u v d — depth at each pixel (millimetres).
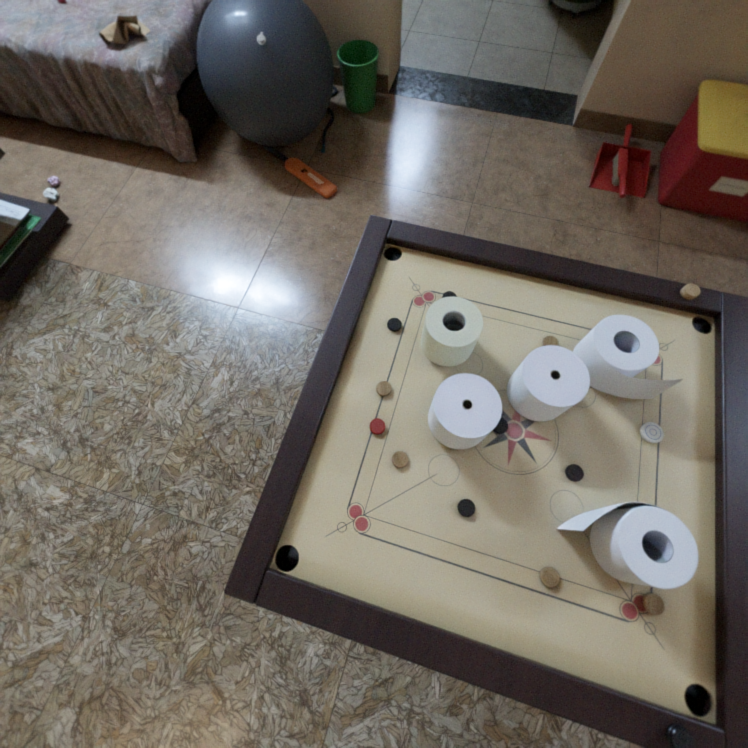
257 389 1521
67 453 1449
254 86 1567
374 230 964
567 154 1920
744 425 768
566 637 668
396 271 945
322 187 1850
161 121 1764
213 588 1276
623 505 706
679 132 1744
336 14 1856
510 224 1775
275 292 1678
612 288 890
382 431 797
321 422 813
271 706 1160
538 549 718
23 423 1496
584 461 773
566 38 2241
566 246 1724
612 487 754
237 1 1485
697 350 851
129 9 1741
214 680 1186
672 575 614
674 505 739
